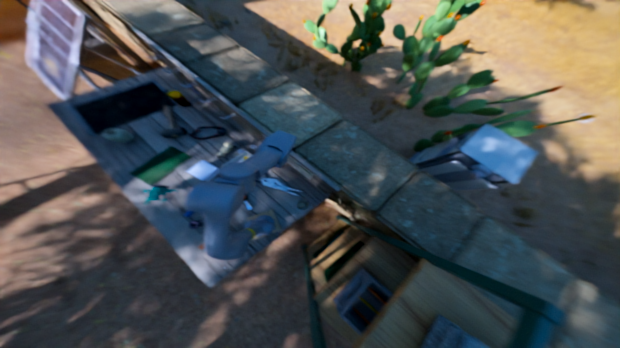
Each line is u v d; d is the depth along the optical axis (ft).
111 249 4.533
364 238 3.801
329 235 4.787
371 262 2.614
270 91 3.187
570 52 11.702
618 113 9.297
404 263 2.657
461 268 1.374
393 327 1.426
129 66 6.332
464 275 1.310
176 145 3.136
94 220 4.764
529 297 0.971
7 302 3.916
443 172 4.283
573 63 11.049
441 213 2.517
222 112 3.545
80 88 6.494
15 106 5.907
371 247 2.703
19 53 6.875
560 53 11.490
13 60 6.705
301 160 2.254
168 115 3.255
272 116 2.931
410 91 6.583
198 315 4.171
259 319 4.262
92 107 3.267
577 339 2.041
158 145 3.099
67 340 3.770
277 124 2.873
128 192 2.719
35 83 6.376
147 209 2.646
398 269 2.613
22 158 5.240
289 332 4.220
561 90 9.678
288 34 9.305
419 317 1.474
